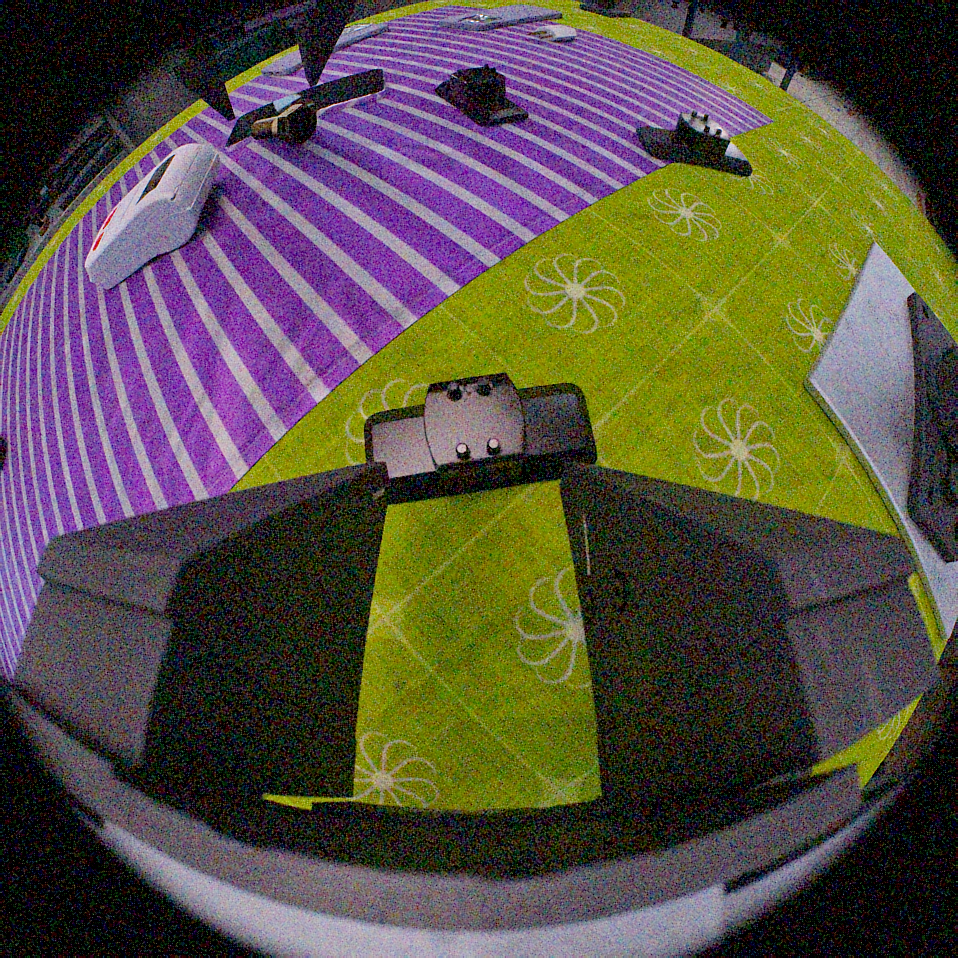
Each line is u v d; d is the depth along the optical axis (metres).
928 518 0.119
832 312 0.165
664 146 0.185
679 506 0.053
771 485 0.148
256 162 0.214
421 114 0.212
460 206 0.185
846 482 0.145
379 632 0.144
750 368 0.160
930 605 0.124
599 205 0.183
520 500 0.152
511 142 0.198
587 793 0.126
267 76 0.273
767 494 0.147
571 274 0.173
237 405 0.167
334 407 0.164
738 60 0.468
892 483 0.135
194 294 0.186
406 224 0.184
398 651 0.143
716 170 0.192
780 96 0.240
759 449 0.151
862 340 0.152
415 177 0.193
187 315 0.182
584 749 0.130
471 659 0.141
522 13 0.267
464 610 0.145
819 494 0.145
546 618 0.143
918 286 0.172
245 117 0.227
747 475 0.149
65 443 0.173
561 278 0.173
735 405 0.156
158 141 0.267
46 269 0.235
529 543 0.149
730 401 0.157
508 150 0.196
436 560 0.149
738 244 0.176
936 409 0.126
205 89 0.116
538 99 0.212
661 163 0.191
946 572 0.119
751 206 0.184
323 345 0.170
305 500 0.058
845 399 0.145
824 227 0.181
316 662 0.057
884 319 0.155
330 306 0.175
